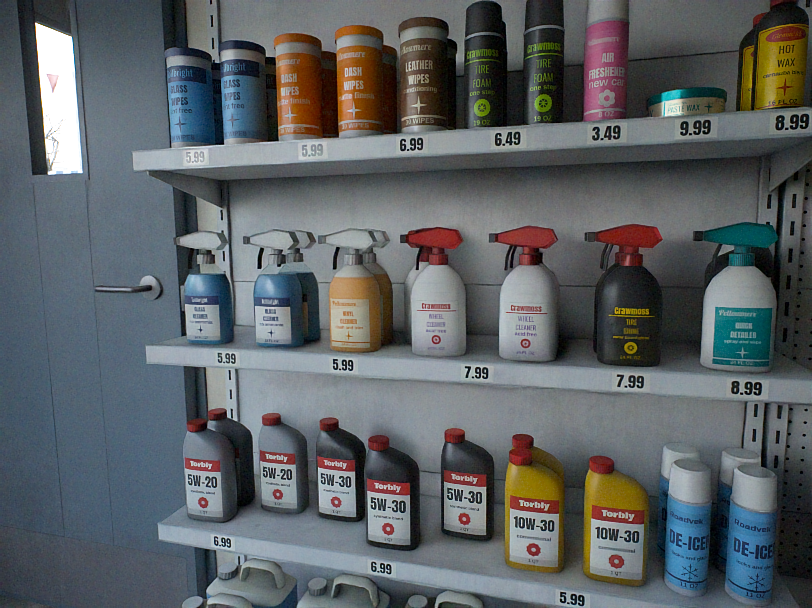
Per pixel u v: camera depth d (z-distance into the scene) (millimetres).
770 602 886
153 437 1485
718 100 828
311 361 1011
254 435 1386
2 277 1567
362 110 969
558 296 998
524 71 900
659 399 1111
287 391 1345
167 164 1047
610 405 1139
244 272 1340
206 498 1153
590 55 863
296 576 1400
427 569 995
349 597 1187
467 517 1075
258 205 1309
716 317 853
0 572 1708
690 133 798
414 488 1034
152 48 1348
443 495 1091
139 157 1063
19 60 1459
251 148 995
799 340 1031
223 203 1323
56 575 1643
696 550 895
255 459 1394
